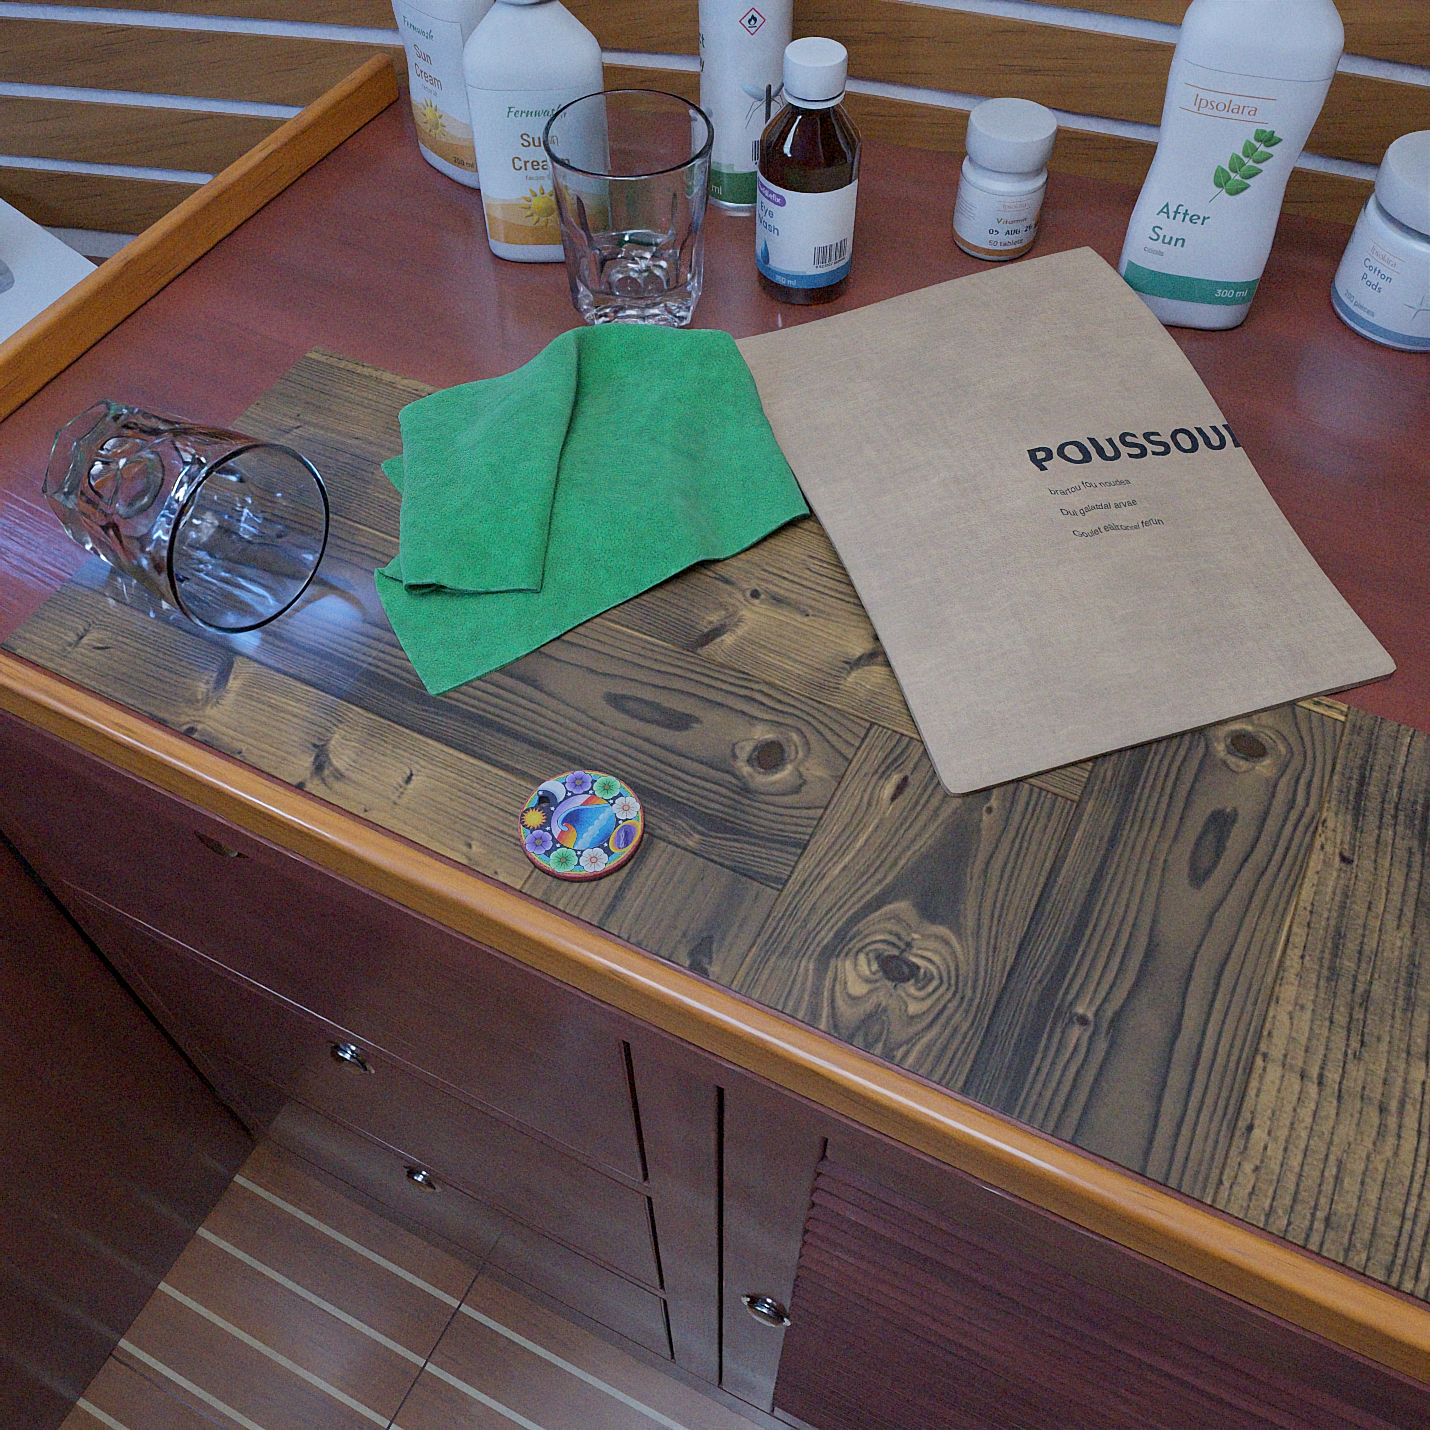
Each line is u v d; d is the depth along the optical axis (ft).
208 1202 3.917
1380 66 2.255
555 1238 2.944
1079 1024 1.512
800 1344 2.635
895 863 1.640
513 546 1.872
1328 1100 1.455
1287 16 1.848
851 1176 1.745
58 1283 3.342
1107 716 1.742
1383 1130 1.433
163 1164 3.609
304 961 2.187
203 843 1.894
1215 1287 1.345
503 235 2.351
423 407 2.069
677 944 1.575
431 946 1.661
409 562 1.860
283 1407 3.630
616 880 1.627
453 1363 3.702
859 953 1.567
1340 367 2.223
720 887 1.621
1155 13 2.294
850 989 1.539
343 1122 3.090
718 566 1.938
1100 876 1.627
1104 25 2.349
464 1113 2.456
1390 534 1.987
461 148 2.472
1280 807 1.686
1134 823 1.673
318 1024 2.486
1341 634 1.847
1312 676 1.796
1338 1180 1.401
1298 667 1.804
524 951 1.529
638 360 2.112
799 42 2.045
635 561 1.895
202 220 2.381
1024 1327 1.886
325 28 2.722
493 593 1.881
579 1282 3.217
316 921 1.986
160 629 1.871
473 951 1.601
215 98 2.905
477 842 1.660
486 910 1.504
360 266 2.399
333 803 1.697
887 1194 1.731
